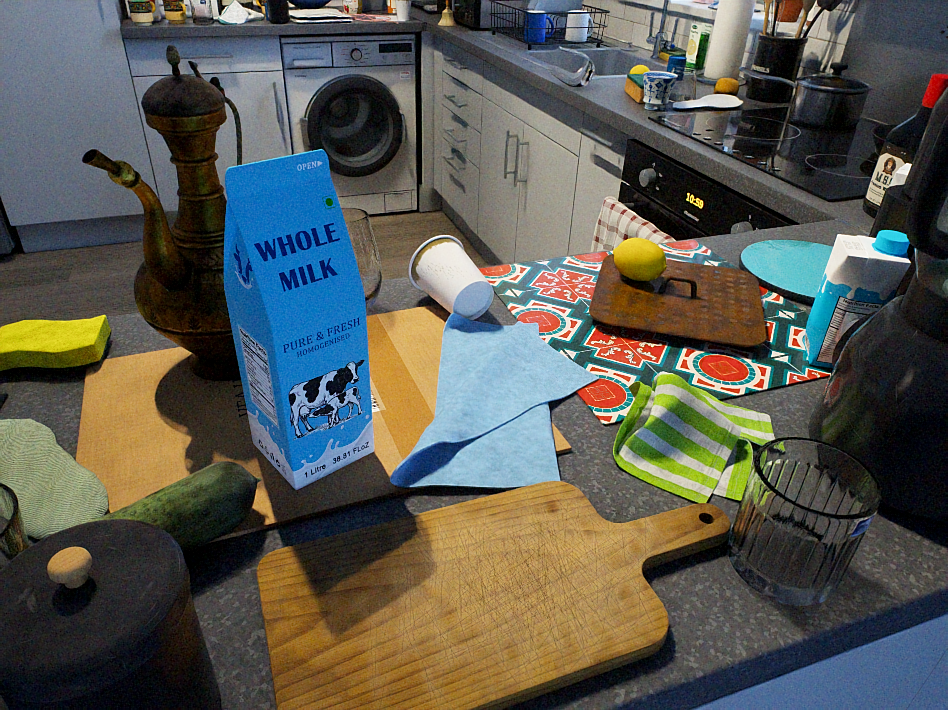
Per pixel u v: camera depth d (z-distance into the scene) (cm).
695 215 148.9
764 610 49.4
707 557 53.4
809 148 147.4
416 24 299.1
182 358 73.9
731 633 47.8
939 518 55.5
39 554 35.8
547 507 55.3
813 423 63.7
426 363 74.3
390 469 60.1
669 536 53.0
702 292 87.1
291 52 295.6
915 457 54.2
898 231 75.1
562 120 207.1
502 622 46.3
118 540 36.7
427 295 88.3
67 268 292.2
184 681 36.7
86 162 50.2
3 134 272.4
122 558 35.6
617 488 59.5
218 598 49.1
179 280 61.2
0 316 257.5
